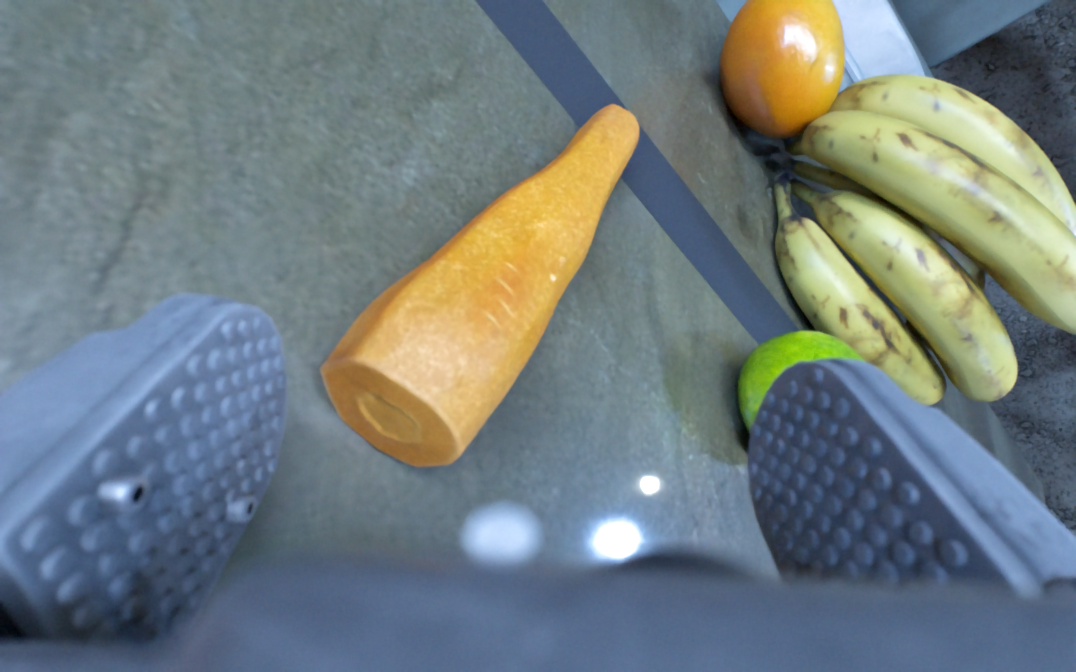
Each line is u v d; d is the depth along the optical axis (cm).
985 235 24.1
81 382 5.7
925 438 7.0
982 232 24.1
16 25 11.2
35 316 10.1
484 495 14.9
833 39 26.4
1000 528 5.8
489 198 18.1
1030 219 23.4
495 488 15.1
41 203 10.6
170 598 6.6
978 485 6.3
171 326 6.8
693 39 31.7
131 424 5.6
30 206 10.5
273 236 13.3
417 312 11.3
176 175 12.3
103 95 11.8
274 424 9.3
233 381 7.7
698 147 28.3
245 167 13.3
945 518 6.1
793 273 28.5
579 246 15.5
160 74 12.7
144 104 12.3
